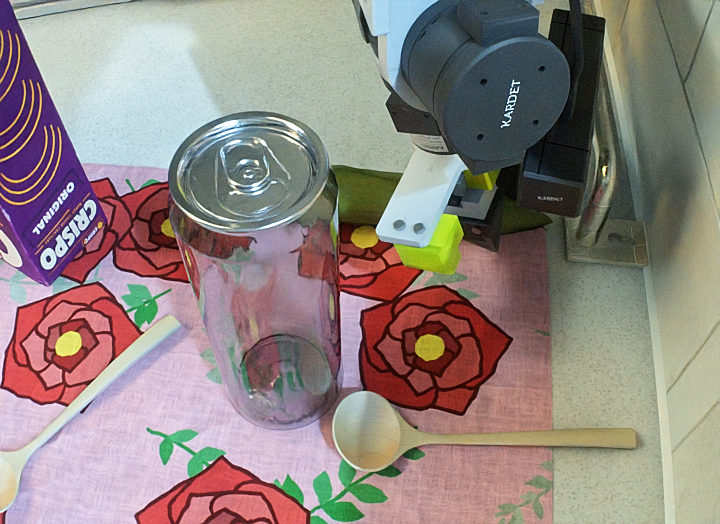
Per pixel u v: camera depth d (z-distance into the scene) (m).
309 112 0.539
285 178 0.273
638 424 0.390
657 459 0.377
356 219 0.452
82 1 0.622
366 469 0.365
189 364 0.414
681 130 0.408
